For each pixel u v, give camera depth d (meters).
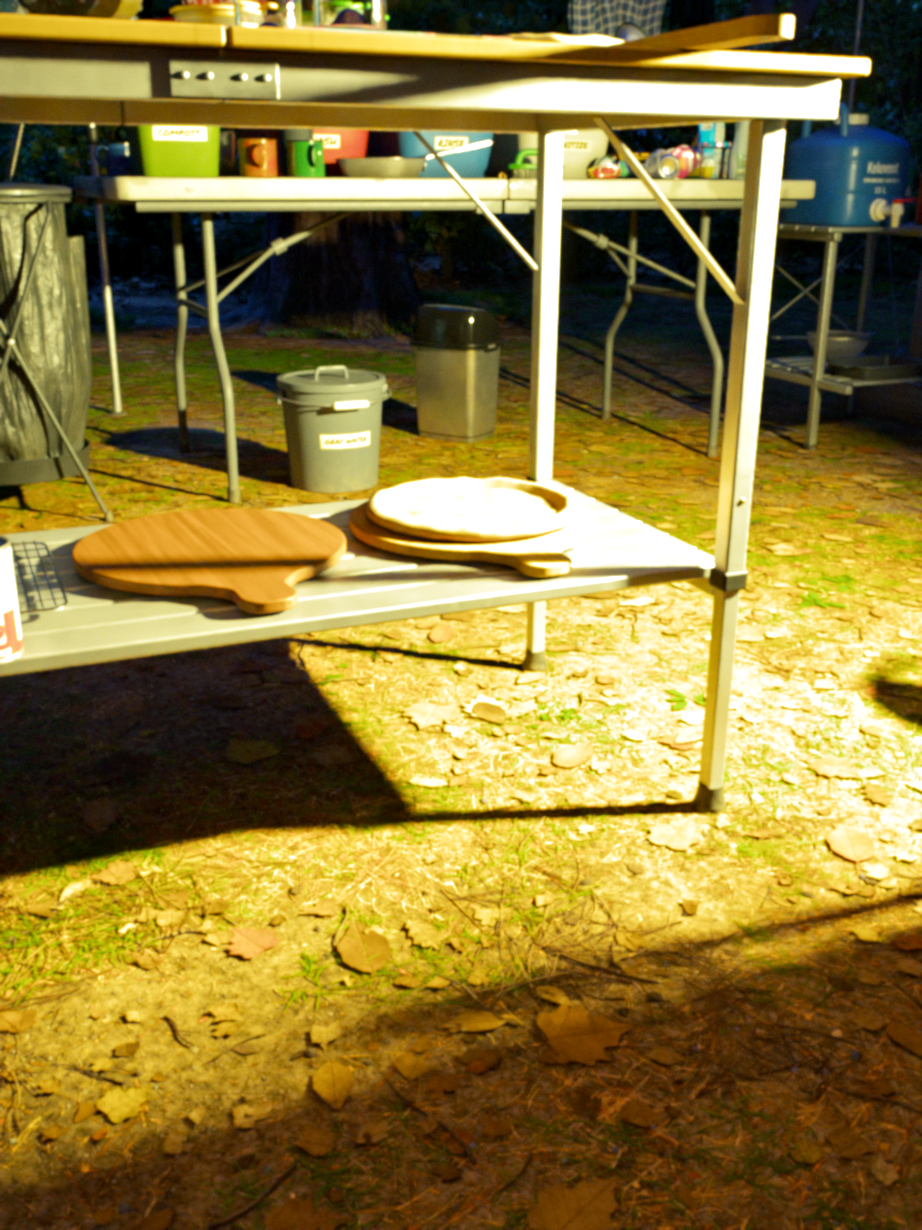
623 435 3.723
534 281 1.760
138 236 9.712
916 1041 1.116
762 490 3.076
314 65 1.031
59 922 1.290
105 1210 0.929
